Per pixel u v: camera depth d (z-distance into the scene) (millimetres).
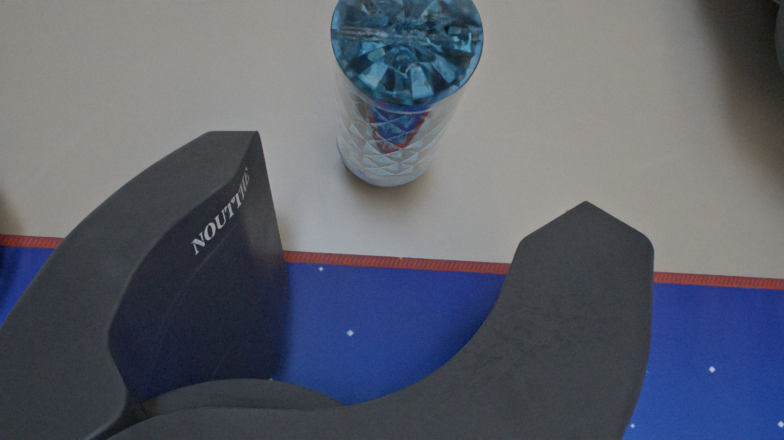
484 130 218
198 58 216
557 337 90
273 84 216
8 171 203
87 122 208
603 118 222
